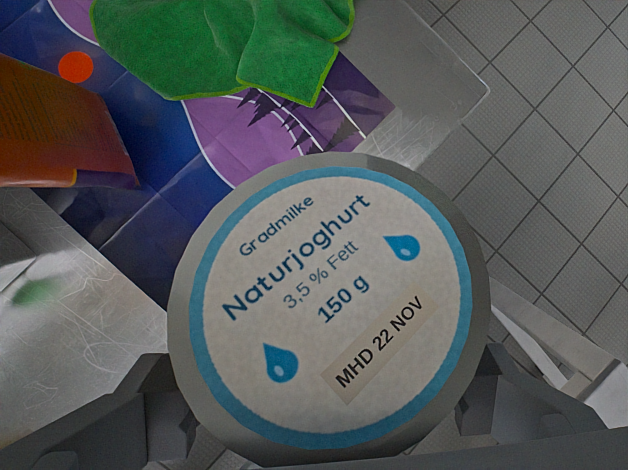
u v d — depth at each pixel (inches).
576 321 53.75
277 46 13.13
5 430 11.18
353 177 4.75
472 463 2.78
